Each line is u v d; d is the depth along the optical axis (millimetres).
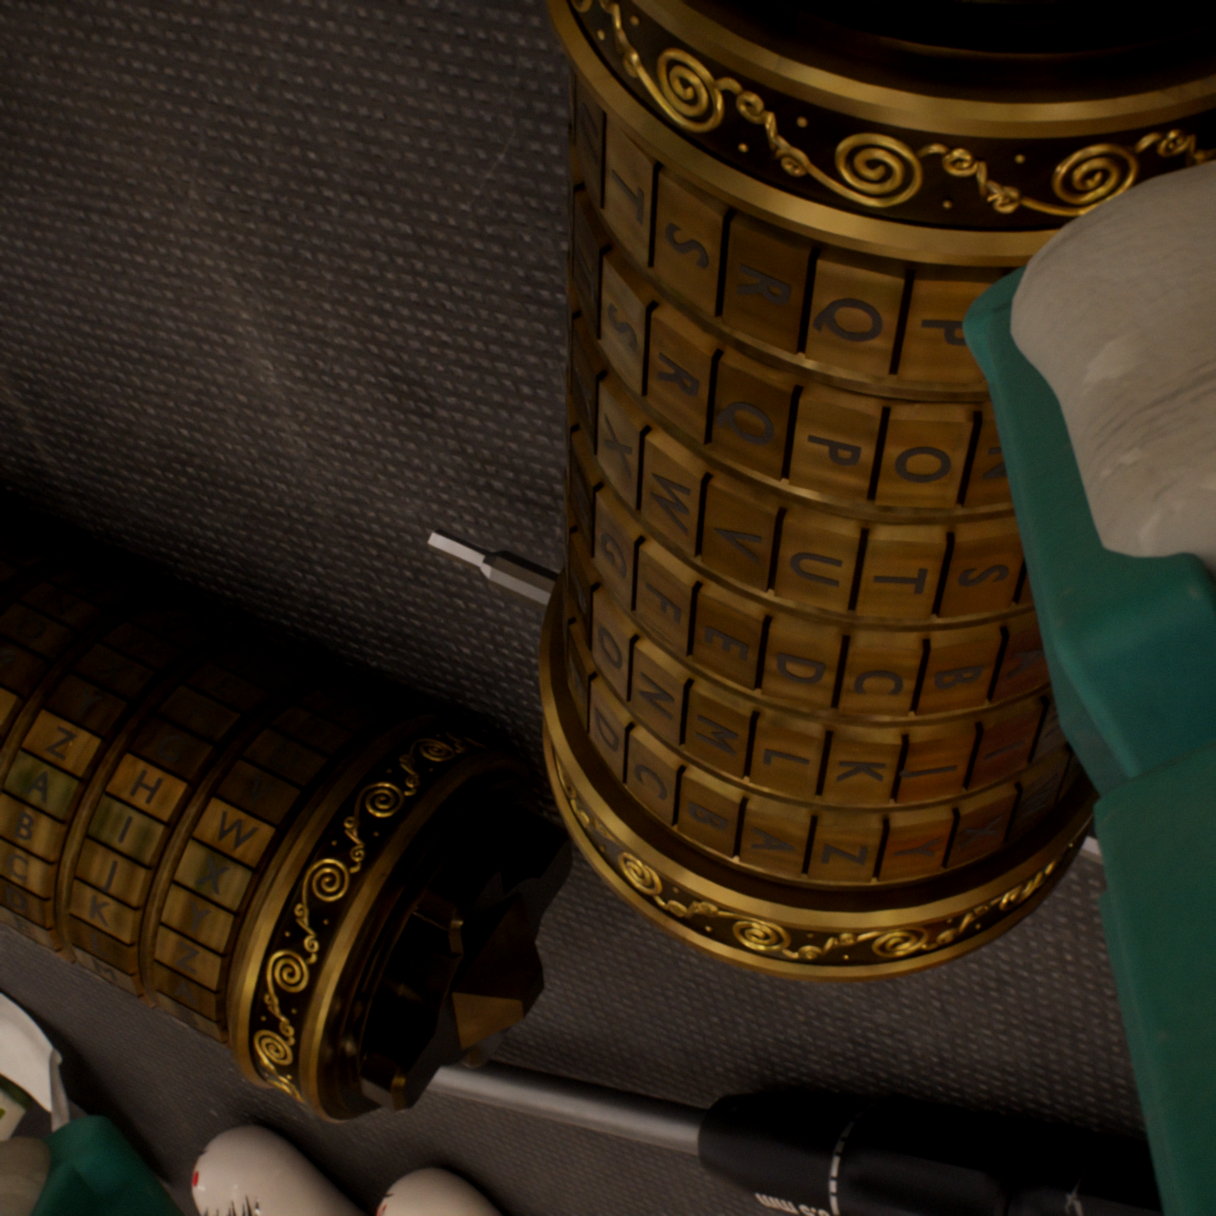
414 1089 280
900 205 128
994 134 122
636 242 145
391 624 288
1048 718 176
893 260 134
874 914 190
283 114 227
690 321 146
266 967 272
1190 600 54
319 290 245
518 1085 354
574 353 164
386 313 242
